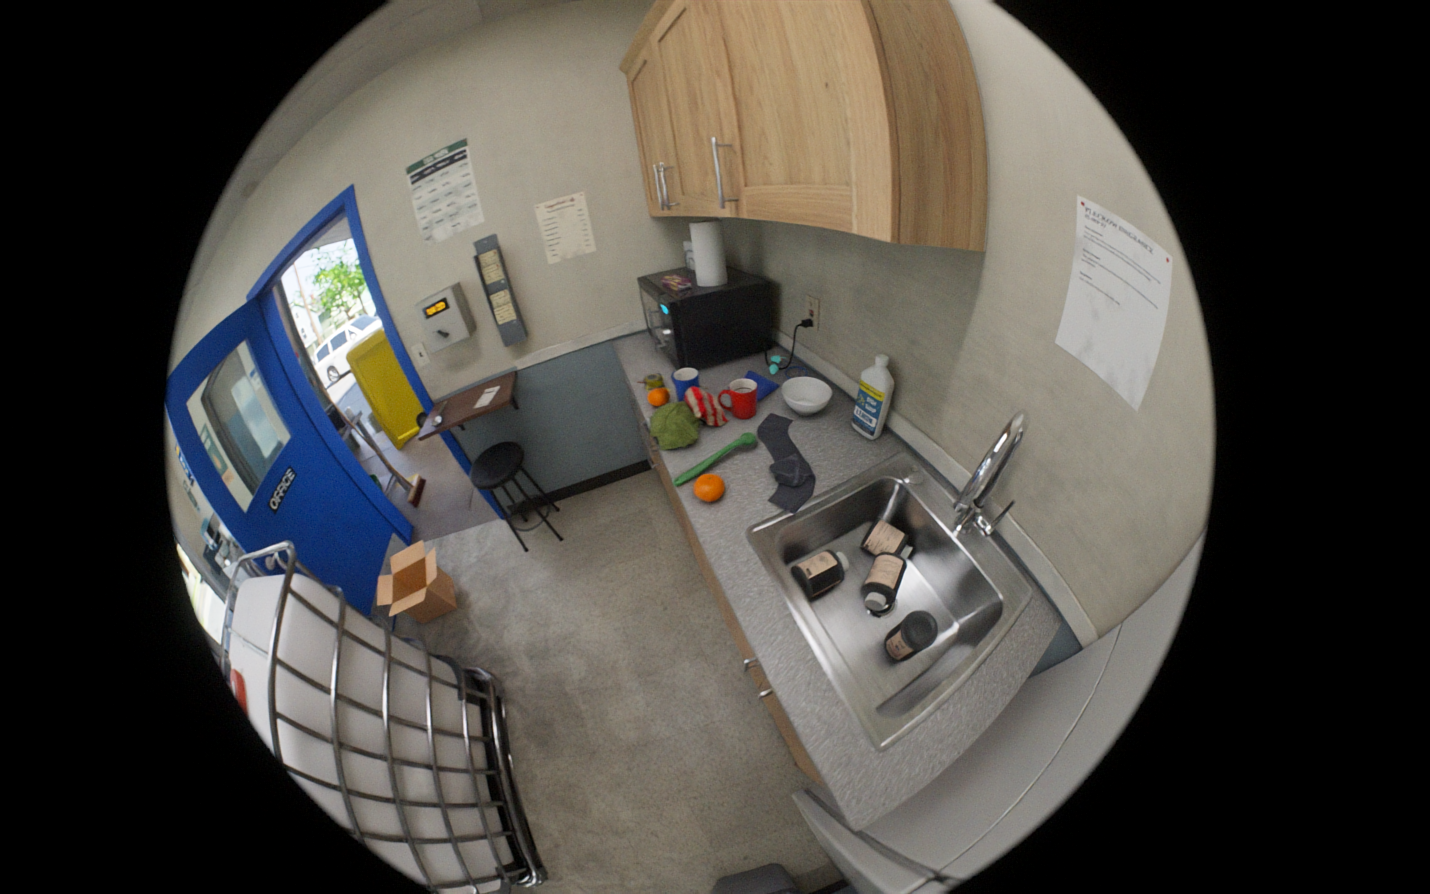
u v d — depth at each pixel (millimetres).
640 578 1545
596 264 1300
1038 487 393
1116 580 157
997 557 473
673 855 462
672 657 1218
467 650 1217
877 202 299
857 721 337
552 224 1122
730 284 1075
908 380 715
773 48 256
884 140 232
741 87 383
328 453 1119
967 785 153
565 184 1037
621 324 1503
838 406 948
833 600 669
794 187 423
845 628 609
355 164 494
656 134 826
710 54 368
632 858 440
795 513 685
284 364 771
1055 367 313
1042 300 298
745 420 953
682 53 442
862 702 361
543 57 598
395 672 556
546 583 1551
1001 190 271
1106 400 210
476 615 1388
